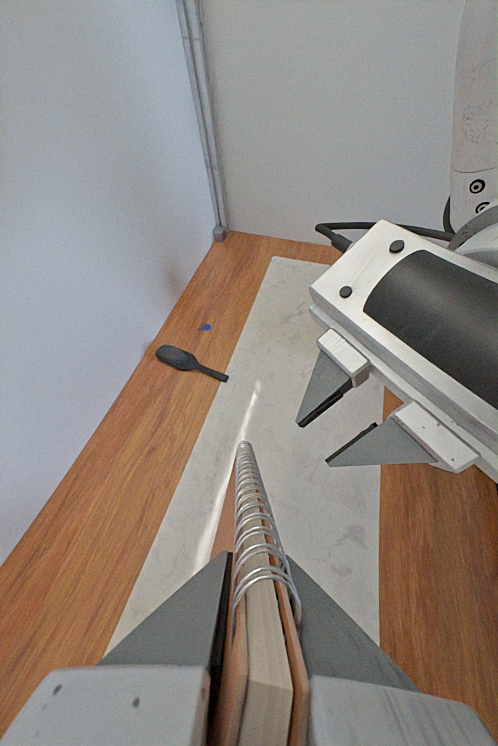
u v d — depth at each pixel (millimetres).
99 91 396
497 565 415
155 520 452
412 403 98
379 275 112
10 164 314
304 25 504
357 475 477
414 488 465
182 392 576
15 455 397
